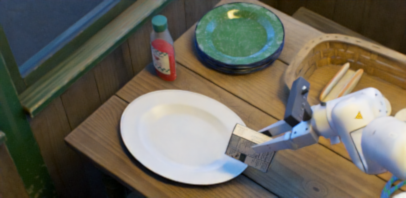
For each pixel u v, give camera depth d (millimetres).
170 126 1754
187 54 1919
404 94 1790
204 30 1905
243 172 1666
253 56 1836
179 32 2222
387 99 1782
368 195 1611
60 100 1891
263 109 1785
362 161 1253
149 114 1768
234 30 1923
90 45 1900
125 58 2045
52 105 1873
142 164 1693
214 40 1901
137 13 1973
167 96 1792
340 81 1807
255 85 1837
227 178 1623
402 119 1717
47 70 1834
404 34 2381
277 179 1649
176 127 1751
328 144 1706
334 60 1856
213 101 1772
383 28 2427
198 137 1728
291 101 1379
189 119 1765
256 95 1815
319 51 1838
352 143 1283
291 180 1646
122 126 1734
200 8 2253
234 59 1831
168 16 2120
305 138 1406
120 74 2067
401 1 2291
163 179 1663
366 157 1169
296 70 1777
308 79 1837
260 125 1753
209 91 1831
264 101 1801
